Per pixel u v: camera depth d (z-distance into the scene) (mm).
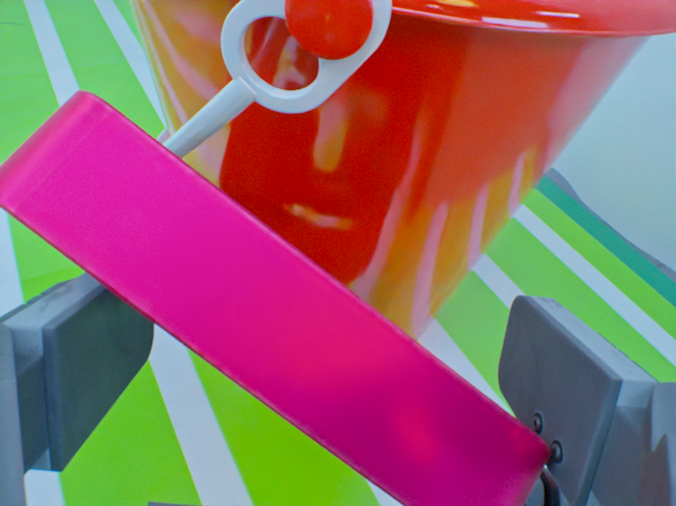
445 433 71
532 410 88
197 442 185
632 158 295
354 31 72
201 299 66
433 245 147
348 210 130
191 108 126
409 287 165
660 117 274
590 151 325
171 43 114
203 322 66
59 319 65
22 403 59
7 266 228
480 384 221
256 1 75
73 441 70
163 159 68
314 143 113
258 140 119
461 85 98
